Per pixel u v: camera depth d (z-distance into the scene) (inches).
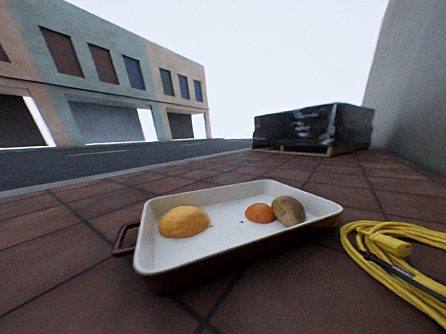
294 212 11.80
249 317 6.68
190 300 7.47
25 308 7.39
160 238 11.79
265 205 14.17
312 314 6.70
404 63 58.40
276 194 18.47
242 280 8.39
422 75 40.53
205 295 7.67
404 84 53.17
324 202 13.00
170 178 29.84
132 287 8.23
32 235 13.18
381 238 9.31
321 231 10.97
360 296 7.36
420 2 55.30
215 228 12.80
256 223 13.29
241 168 36.34
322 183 23.64
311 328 6.23
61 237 12.75
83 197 21.57
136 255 7.55
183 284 7.50
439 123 28.78
